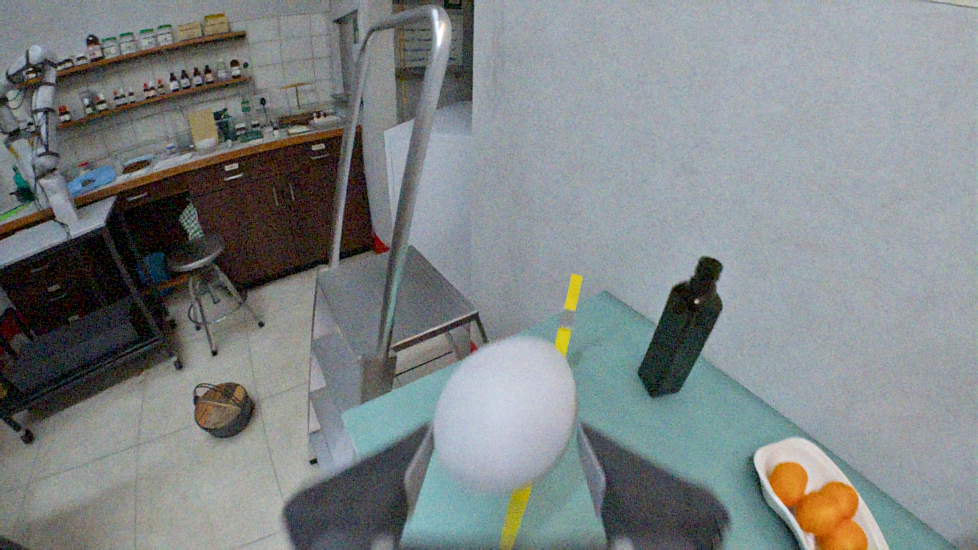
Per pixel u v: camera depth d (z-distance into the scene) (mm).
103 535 738
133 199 1317
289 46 1860
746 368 528
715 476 406
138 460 1006
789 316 446
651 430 478
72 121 1186
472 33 2496
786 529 324
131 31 1268
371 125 1731
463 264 1609
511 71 796
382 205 1937
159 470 997
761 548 312
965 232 221
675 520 81
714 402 512
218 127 1670
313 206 1943
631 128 594
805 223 394
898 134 260
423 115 430
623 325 673
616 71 574
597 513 111
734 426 470
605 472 113
